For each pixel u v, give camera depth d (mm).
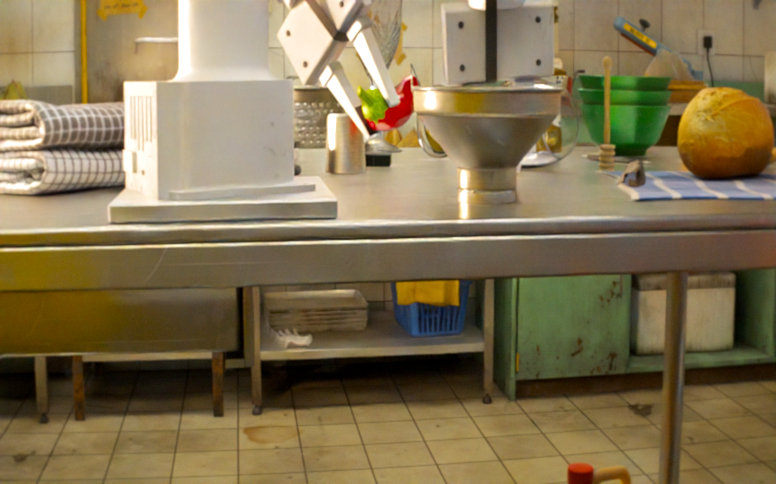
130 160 851
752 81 4180
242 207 788
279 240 783
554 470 2914
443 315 3576
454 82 1091
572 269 820
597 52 4062
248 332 1117
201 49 827
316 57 1132
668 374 1647
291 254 784
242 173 818
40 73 3737
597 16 4047
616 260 825
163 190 795
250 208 789
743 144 1077
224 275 777
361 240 792
